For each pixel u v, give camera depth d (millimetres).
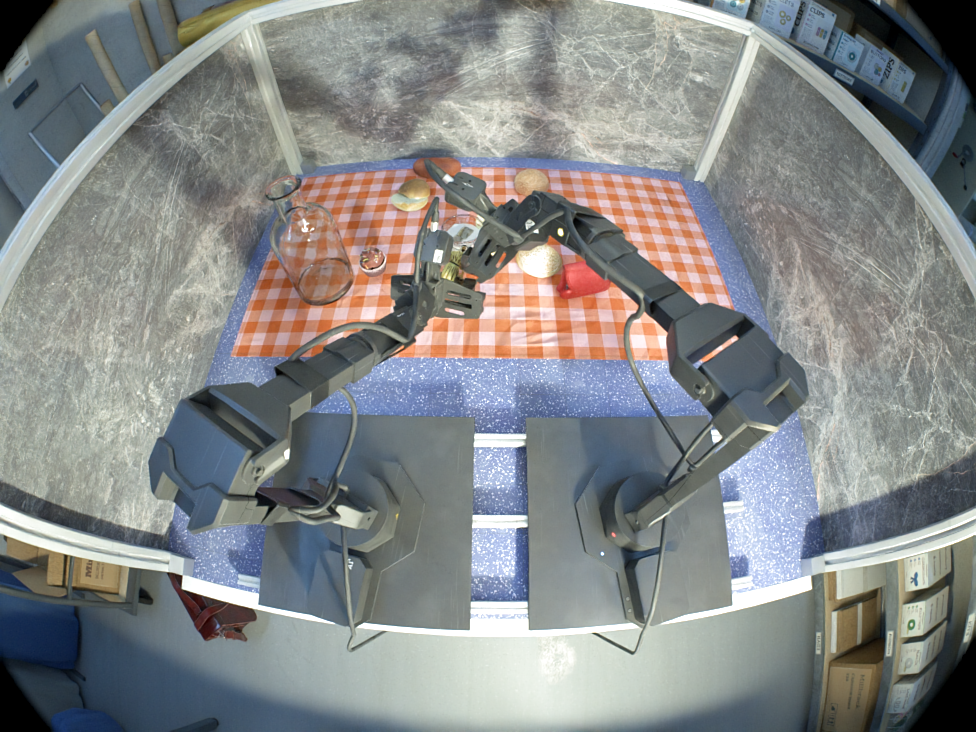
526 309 894
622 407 782
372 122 1061
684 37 766
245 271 968
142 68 1102
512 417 776
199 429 264
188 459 258
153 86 469
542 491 681
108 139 408
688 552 618
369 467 694
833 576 1060
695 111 965
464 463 707
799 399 280
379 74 922
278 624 1182
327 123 1050
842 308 617
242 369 829
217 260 837
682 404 783
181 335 724
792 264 772
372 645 1168
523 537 668
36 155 993
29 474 327
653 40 793
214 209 798
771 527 650
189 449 260
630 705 1044
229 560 633
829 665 903
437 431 736
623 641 1163
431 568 620
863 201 516
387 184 1122
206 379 817
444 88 971
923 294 401
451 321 880
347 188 1120
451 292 620
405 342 471
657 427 733
